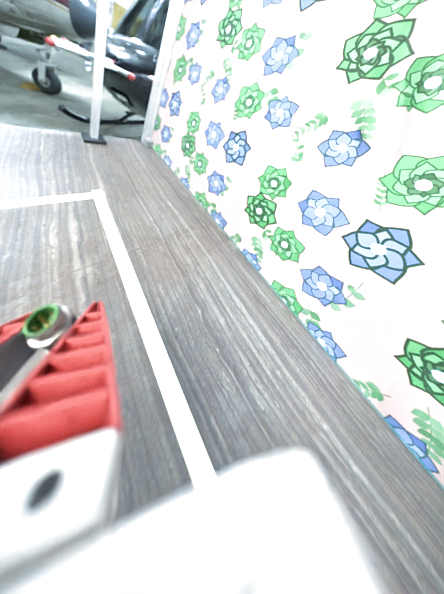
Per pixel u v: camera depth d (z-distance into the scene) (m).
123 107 3.494
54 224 0.284
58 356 0.055
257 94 0.356
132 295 0.247
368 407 0.256
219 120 0.435
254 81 0.359
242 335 0.265
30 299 0.202
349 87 0.252
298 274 0.323
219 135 0.438
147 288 0.263
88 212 0.329
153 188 0.477
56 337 0.071
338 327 0.283
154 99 0.612
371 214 0.245
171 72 0.568
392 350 0.239
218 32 0.417
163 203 0.442
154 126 0.675
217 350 0.236
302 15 0.288
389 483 0.200
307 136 0.296
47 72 2.325
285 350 0.273
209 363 0.221
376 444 0.224
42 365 0.051
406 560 0.163
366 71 0.238
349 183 0.260
